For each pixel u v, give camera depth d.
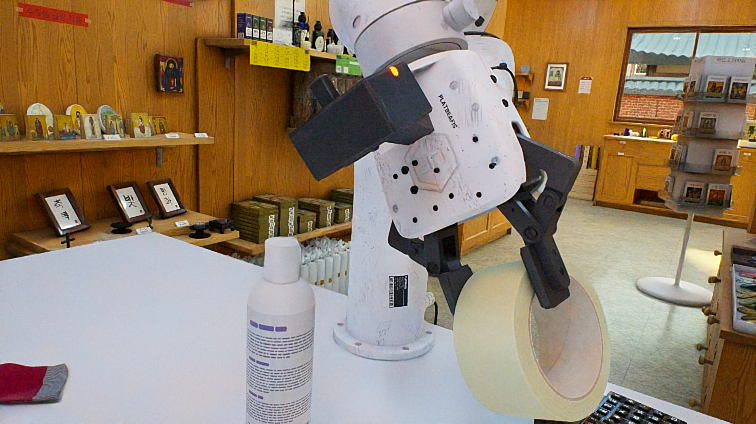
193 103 2.169
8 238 1.680
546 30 7.108
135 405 0.469
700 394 2.195
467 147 0.313
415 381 0.541
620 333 2.753
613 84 6.733
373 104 0.256
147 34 1.949
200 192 2.254
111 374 0.516
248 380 0.390
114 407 0.464
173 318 0.648
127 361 0.542
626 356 2.495
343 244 3.042
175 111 2.105
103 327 0.612
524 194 0.328
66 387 0.489
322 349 0.595
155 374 0.521
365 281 0.583
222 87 2.253
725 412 1.539
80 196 1.848
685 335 2.784
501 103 0.317
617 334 2.738
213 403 0.480
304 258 2.582
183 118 2.142
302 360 0.384
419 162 0.337
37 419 0.441
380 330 0.587
